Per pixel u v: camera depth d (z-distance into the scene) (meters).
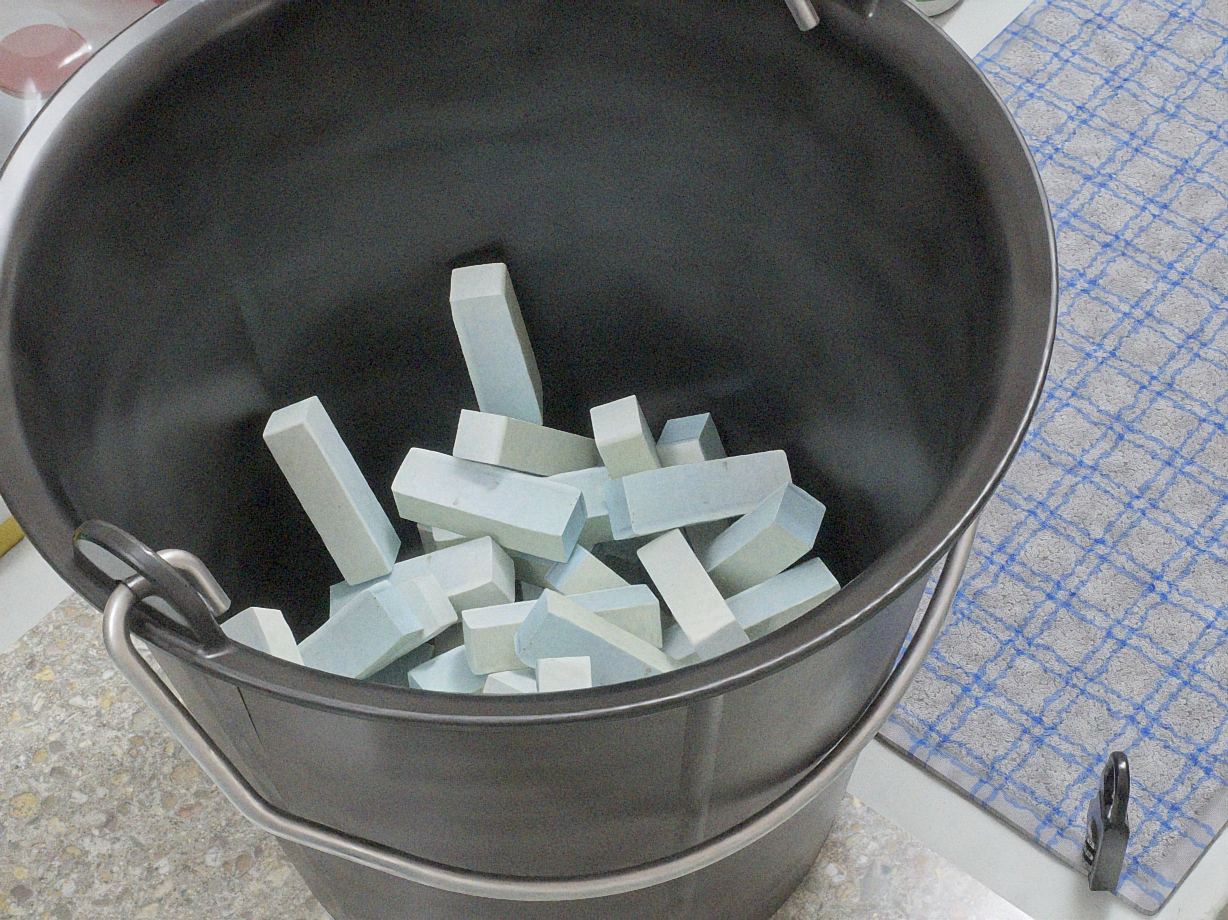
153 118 0.802
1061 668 0.956
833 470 0.903
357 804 0.737
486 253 0.911
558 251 0.912
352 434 0.940
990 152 0.754
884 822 0.921
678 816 0.744
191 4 0.805
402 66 0.850
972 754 0.935
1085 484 1.006
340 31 0.832
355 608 0.867
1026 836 0.919
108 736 0.953
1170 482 1.006
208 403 0.869
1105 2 1.169
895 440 0.848
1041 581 0.980
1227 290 1.064
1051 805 0.921
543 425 0.971
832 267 0.854
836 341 0.870
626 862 0.766
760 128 0.844
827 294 0.863
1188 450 1.015
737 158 0.859
